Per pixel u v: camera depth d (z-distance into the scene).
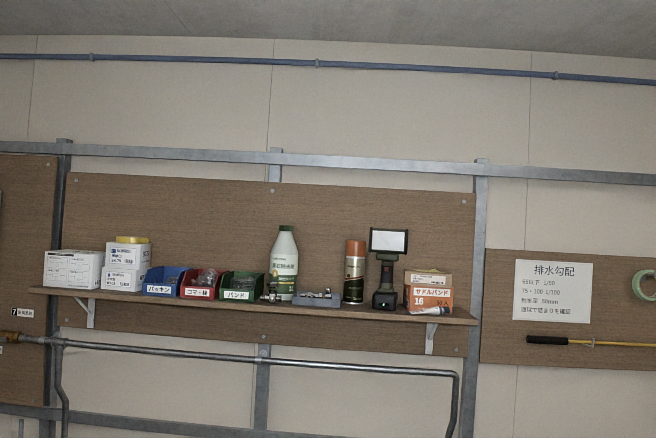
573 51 1.527
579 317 1.455
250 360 1.424
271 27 1.504
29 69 1.635
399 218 1.495
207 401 1.562
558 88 1.541
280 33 1.548
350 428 1.536
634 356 1.443
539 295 1.463
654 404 1.490
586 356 1.451
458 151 1.550
